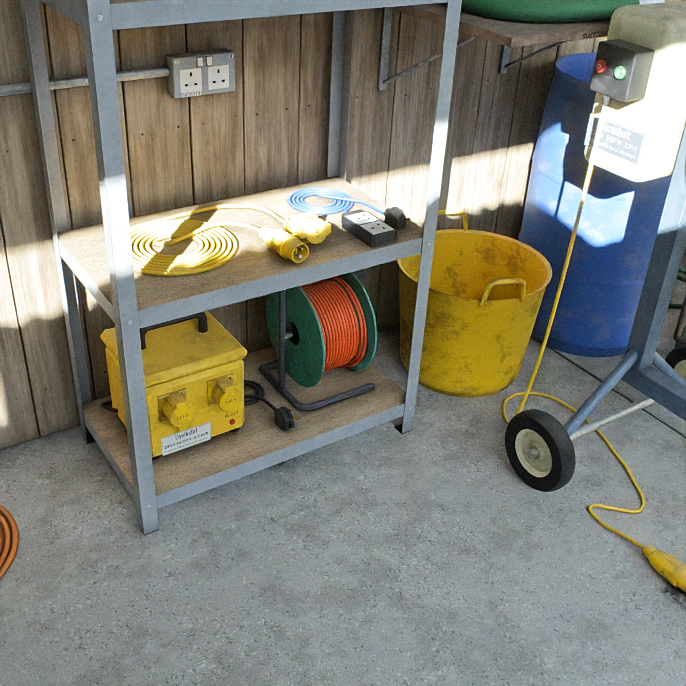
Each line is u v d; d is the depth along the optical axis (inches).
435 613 66.90
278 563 70.54
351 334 80.44
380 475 80.56
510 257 96.47
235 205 77.43
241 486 78.29
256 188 82.34
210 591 67.65
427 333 88.58
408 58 85.10
